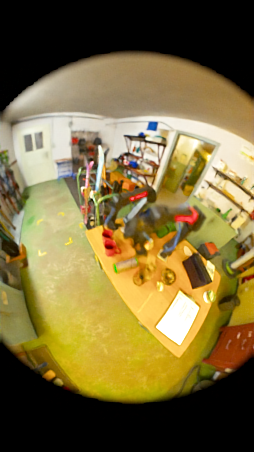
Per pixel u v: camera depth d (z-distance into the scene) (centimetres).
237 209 129.0
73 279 105.0
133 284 54.2
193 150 264.1
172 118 143.9
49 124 144.2
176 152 306.3
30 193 199.3
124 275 57.1
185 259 75.1
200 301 51.0
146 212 99.8
